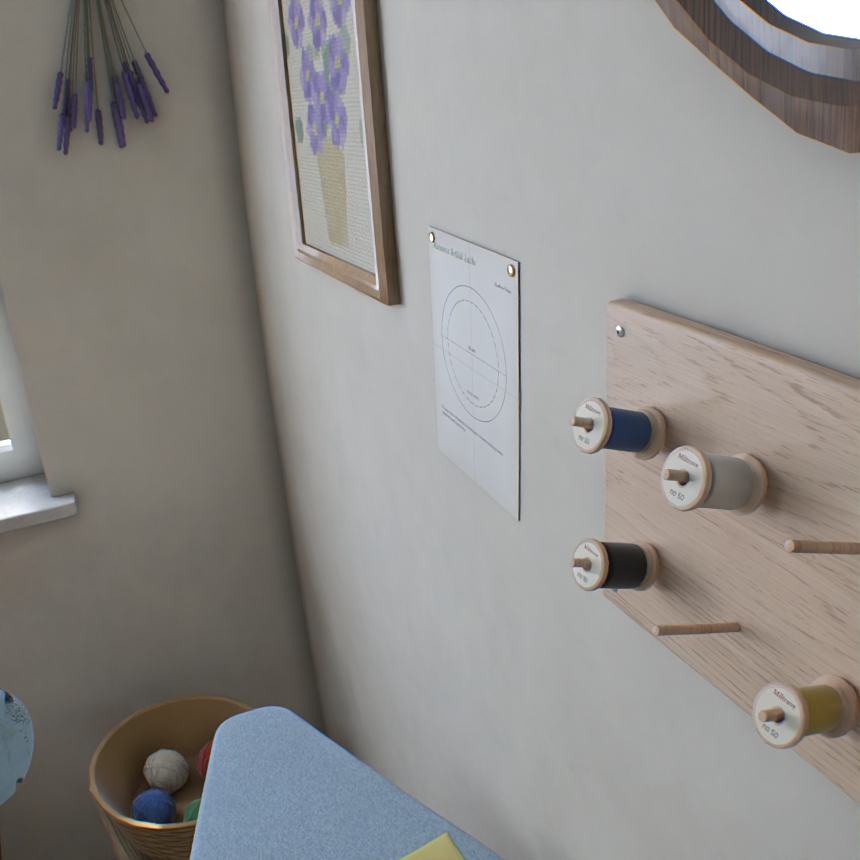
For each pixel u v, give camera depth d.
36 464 1.439
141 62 1.190
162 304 1.329
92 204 1.232
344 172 0.855
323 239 0.970
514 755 0.799
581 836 0.698
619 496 0.512
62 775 1.523
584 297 0.525
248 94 1.176
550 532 0.635
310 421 1.240
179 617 1.523
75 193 1.215
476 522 0.760
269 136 1.117
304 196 1.003
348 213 0.872
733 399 0.400
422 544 0.907
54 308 1.258
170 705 1.445
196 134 1.262
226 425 1.443
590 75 0.463
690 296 0.433
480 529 0.755
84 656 1.467
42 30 1.112
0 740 0.445
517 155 0.557
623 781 0.610
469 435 0.729
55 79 1.145
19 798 1.499
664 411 0.453
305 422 1.270
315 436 1.232
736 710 0.468
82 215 1.231
